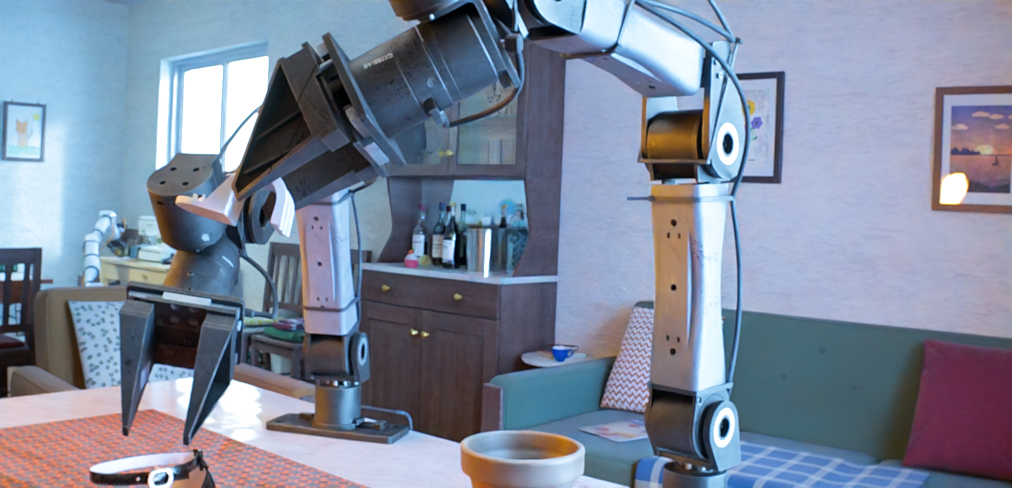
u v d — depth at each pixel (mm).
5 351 3900
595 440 3008
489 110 705
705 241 845
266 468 1063
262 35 5672
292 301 5315
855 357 3076
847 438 3057
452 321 4010
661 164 864
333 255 1171
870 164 3221
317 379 1304
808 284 3380
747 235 3544
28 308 4182
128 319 727
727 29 829
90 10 6650
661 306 874
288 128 628
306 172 677
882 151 3192
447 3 608
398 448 1190
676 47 791
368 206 4999
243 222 891
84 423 1209
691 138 832
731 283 3590
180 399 1404
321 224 1154
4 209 6250
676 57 792
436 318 4074
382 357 4313
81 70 6634
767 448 2905
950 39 3024
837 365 3116
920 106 3099
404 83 624
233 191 621
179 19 6367
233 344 766
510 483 784
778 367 3247
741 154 860
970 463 2601
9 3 6167
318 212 1148
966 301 3000
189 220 782
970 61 2981
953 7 3014
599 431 3097
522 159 3916
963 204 2985
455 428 4003
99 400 1358
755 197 3520
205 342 736
